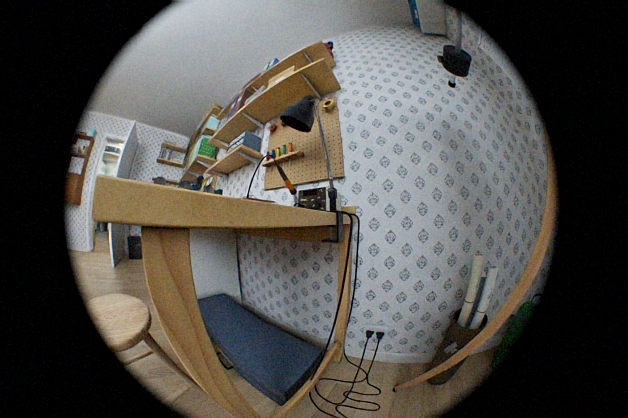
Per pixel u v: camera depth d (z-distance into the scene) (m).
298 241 0.684
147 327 0.099
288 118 0.503
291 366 0.279
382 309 0.441
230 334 0.392
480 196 0.285
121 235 0.843
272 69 0.680
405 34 0.376
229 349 0.303
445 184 0.375
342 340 0.425
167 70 0.561
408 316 0.378
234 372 0.280
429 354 0.254
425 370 0.197
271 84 0.634
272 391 0.177
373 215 0.517
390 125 0.498
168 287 0.060
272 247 0.772
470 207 0.311
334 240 0.338
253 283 0.845
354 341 0.466
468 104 0.274
